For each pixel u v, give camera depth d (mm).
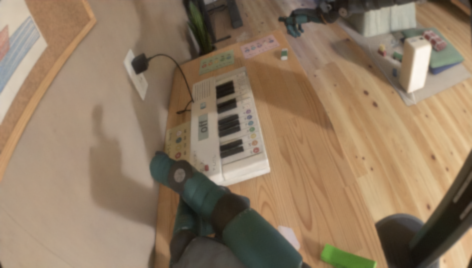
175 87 900
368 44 1873
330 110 1553
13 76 191
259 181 535
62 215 261
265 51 864
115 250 363
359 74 1678
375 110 1420
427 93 1321
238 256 94
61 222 254
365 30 1925
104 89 452
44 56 260
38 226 207
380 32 1906
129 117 544
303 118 609
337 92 1635
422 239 566
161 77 824
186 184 124
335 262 350
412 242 642
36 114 245
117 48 536
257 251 92
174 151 677
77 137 339
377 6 496
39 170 235
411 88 1340
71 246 259
